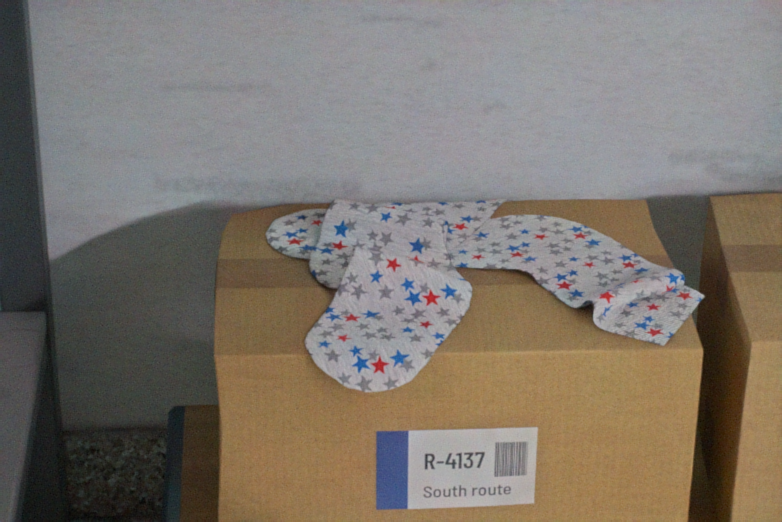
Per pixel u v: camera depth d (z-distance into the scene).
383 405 1.594
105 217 1.898
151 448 1.999
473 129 1.887
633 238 1.751
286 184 1.897
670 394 1.607
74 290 1.930
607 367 1.592
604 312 1.617
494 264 1.696
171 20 1.815
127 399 1.989
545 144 1.900
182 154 1.875
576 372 1.592
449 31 1.841
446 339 1.594
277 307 1.631
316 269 1.680
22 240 1.835
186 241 1.916
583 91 1.879
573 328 1.612
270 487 1.624
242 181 1.892
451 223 1.762
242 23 1.822
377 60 1.848
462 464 1.624
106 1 1.802
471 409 1.601
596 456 1.632
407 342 1.582
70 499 2.018
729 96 1.893
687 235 1.956
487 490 1.638
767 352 1.615
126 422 2.000
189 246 1.918
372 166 1.896
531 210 1.790
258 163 1.885
